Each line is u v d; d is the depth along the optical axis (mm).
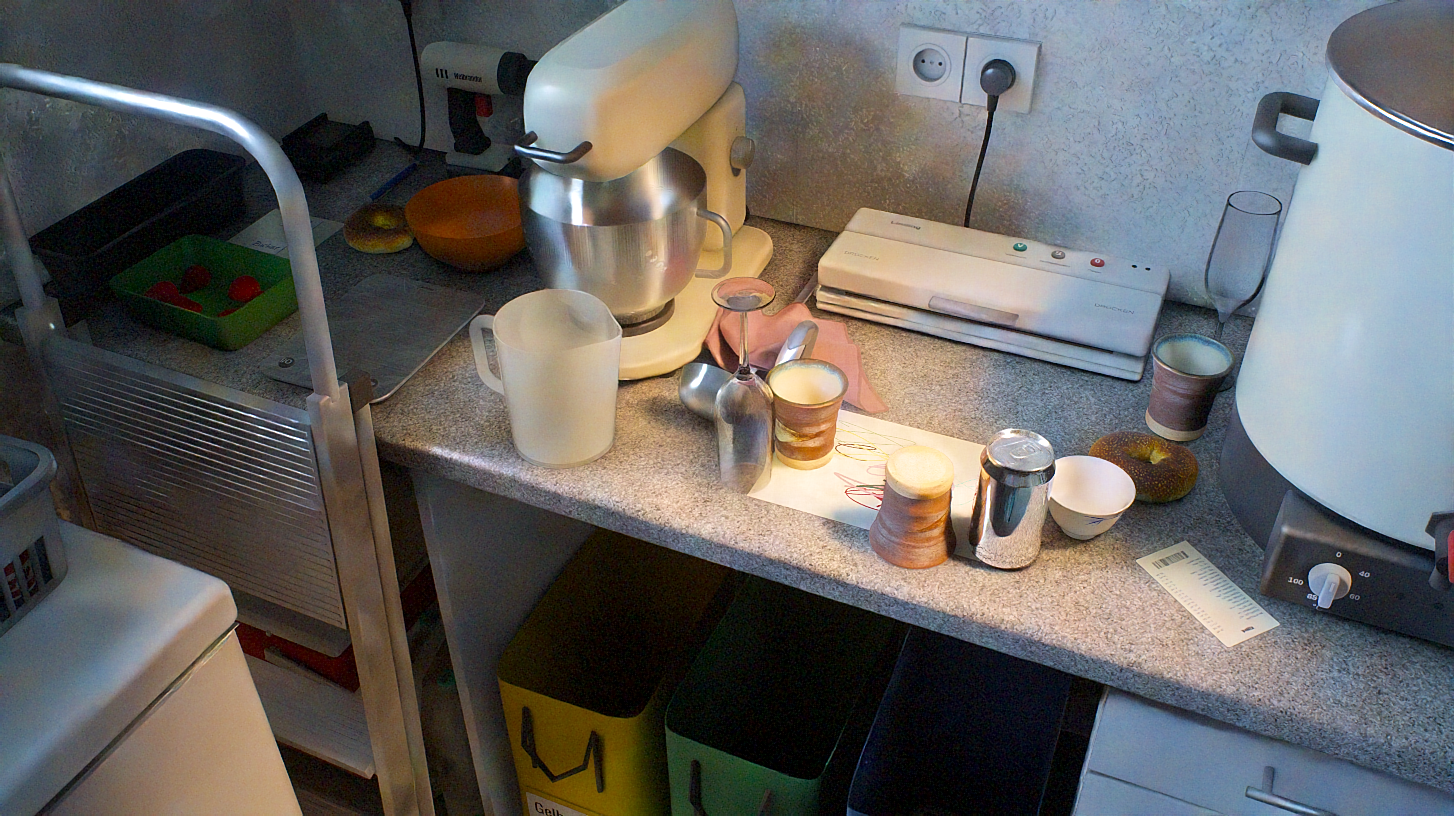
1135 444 1217
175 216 1553
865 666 1802
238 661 1206
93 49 1521
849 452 1250
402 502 2022
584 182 1412
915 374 1359
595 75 1168
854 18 1445
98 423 1366
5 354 1511
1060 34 1355
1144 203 1424
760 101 1560
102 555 1184
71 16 1482
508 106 1734
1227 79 1308
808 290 1449
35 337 1339
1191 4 1282
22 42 1432
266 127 1822
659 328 1374
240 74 1750
